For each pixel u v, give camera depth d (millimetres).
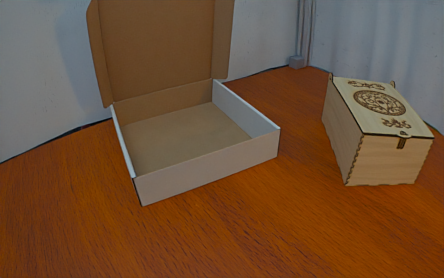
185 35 514
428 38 472
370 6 603
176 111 618
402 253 275
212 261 306
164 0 441
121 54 473
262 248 320
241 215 368
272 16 755
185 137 529
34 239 305
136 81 529
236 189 411
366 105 411
